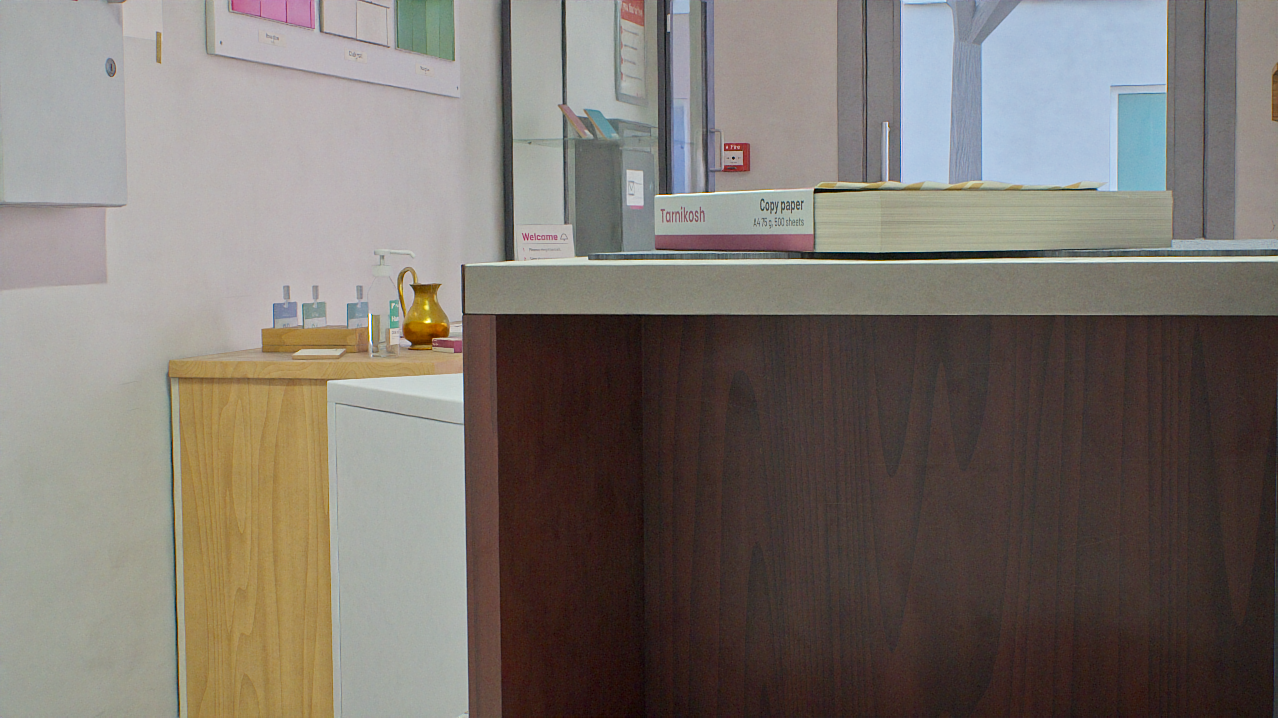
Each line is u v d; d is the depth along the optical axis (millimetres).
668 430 1469
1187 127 5726
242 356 3162
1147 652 1386
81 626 2879
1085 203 1163
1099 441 1385
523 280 1144
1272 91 5642
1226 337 1357
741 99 6075
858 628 1440
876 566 1434
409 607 2302
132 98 3008
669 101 4532
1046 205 1151
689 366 1461
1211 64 5681
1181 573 1376
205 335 3242
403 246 4077
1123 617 1389
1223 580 1368
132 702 3023
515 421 1186
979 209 1131
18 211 2713
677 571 1475
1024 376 1396
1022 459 1400
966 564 1416
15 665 2714
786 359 1441
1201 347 1362
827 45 5992
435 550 2236
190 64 3185
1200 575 1372
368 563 2395
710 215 1293
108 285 2945
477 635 1167
